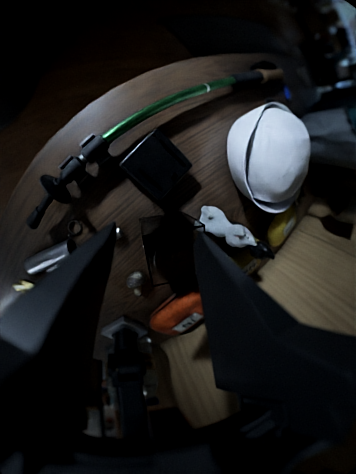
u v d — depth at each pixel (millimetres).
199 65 119
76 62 299
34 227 128
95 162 155
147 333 342
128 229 211
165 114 154
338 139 111
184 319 260
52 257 152
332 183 347
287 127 114
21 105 282
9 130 331
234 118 181
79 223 179
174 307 259
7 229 129
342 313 140
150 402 169
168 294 295
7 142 361
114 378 151
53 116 448
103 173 165
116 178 175
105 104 121
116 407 156
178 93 121
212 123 177
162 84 128
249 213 277
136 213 205
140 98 132
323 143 154
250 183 200
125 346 235
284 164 137
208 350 304
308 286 249
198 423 141
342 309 145
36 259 146
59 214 163
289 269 322
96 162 146
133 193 191
